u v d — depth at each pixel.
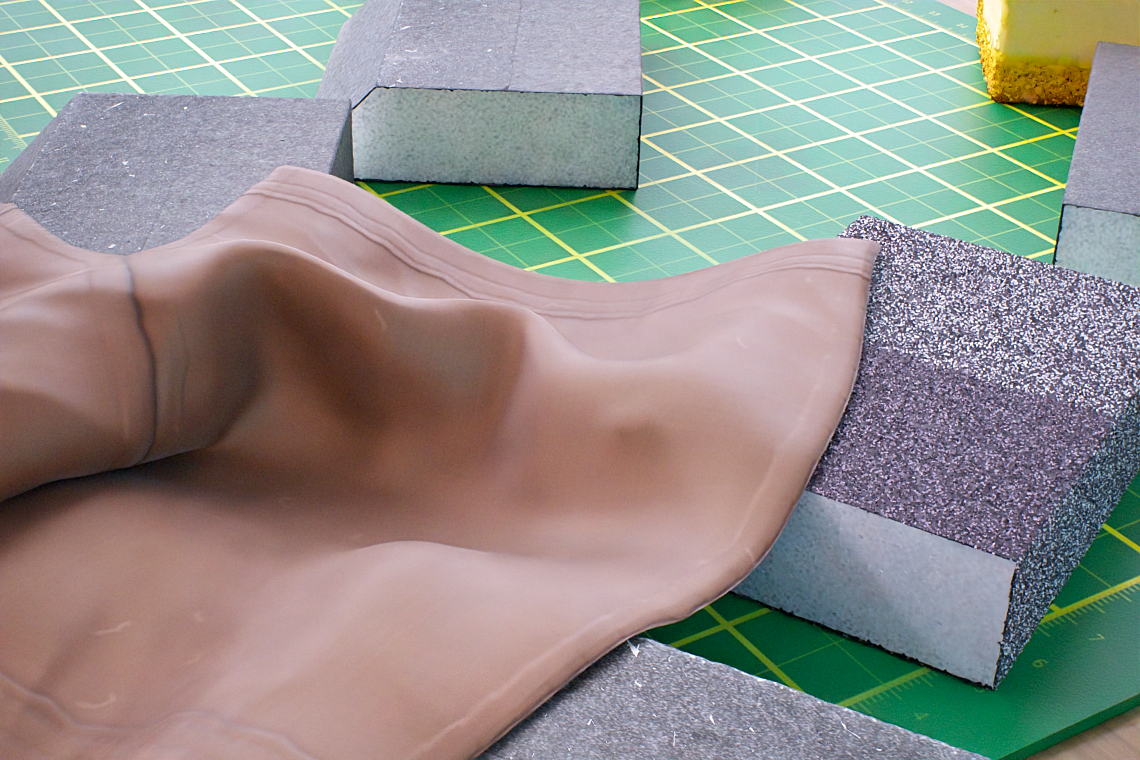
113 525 0.298
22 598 0.280
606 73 0.451
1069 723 0.286
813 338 0.329
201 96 0.432
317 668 0.249
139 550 0.294
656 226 0.436
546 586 0.268
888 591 0.294
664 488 0.299
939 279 0.358
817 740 0.244
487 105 0.442
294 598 0.270
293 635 0.257
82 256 0.346
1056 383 0.325
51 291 0.321
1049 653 0.301
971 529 0.285
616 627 0.260
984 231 0.438
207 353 0.325
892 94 0.513
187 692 0.257
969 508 0.291
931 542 0.286
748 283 0.356
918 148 0.480
